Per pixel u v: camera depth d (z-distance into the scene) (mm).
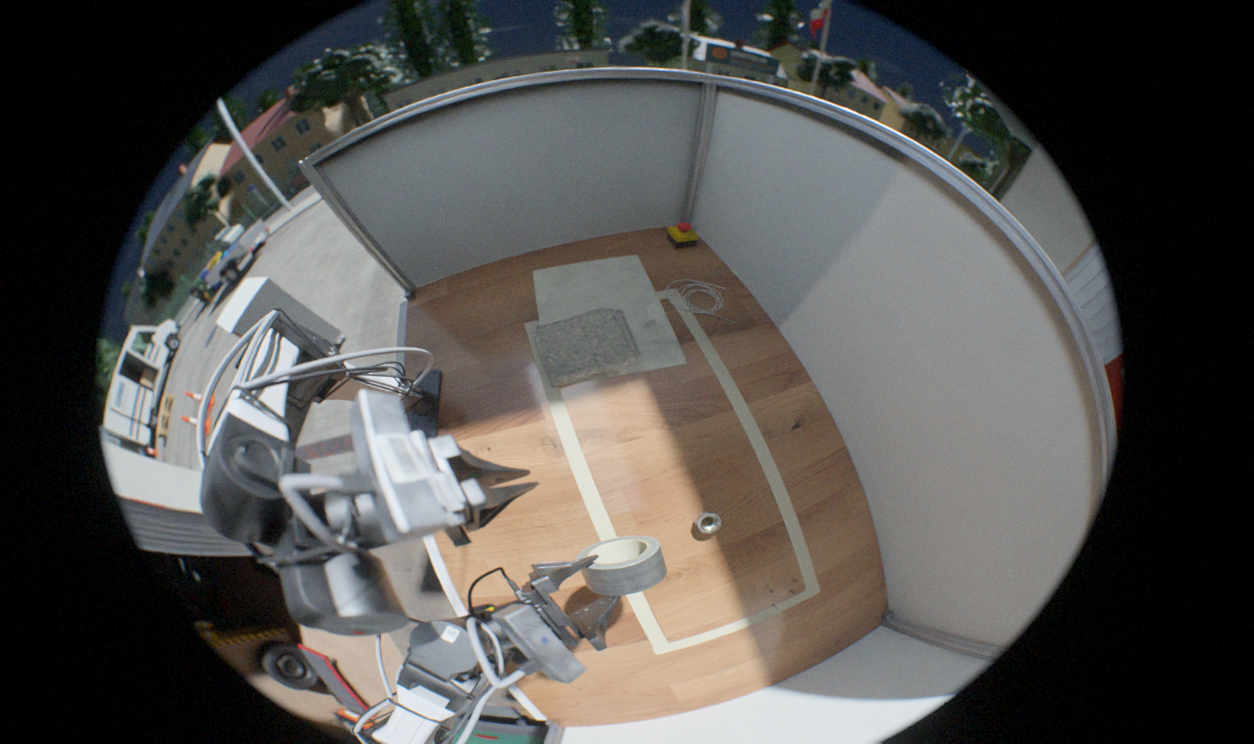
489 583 444
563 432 585
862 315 408
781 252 544
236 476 60
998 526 124
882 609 322
